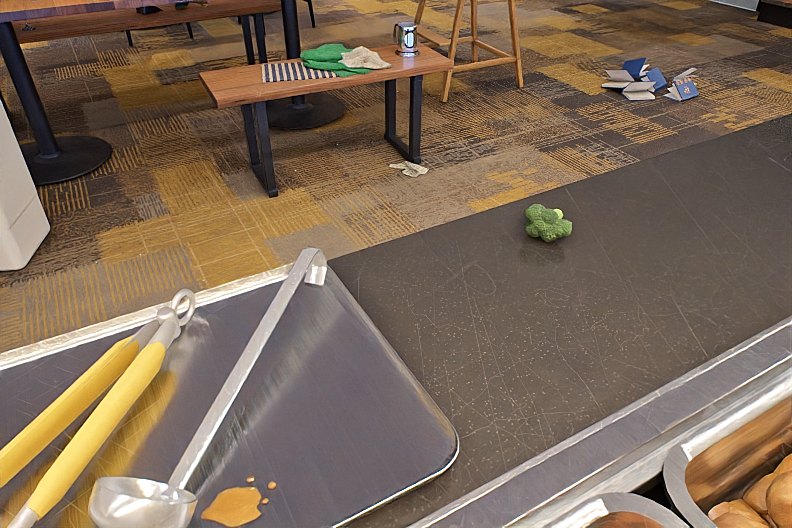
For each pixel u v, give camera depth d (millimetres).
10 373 418
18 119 3037
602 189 645
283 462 359
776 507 393
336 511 334
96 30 2846
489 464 363
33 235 2049
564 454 346
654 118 3071
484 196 2405
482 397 406
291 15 2793
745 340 453
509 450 372
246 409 392
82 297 1875
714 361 421
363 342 444
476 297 494
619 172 678
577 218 596
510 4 3165
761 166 691
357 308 466
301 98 3047
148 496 334
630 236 570
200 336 449
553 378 421
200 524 327
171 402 397
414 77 2400
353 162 2650
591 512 331
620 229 580
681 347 447
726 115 3107
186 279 1952
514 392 410
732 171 681
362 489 345
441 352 442
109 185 2471
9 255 1937
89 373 383
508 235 571
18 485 346
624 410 385
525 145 2800
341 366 424
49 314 1808
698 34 4368
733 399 396
